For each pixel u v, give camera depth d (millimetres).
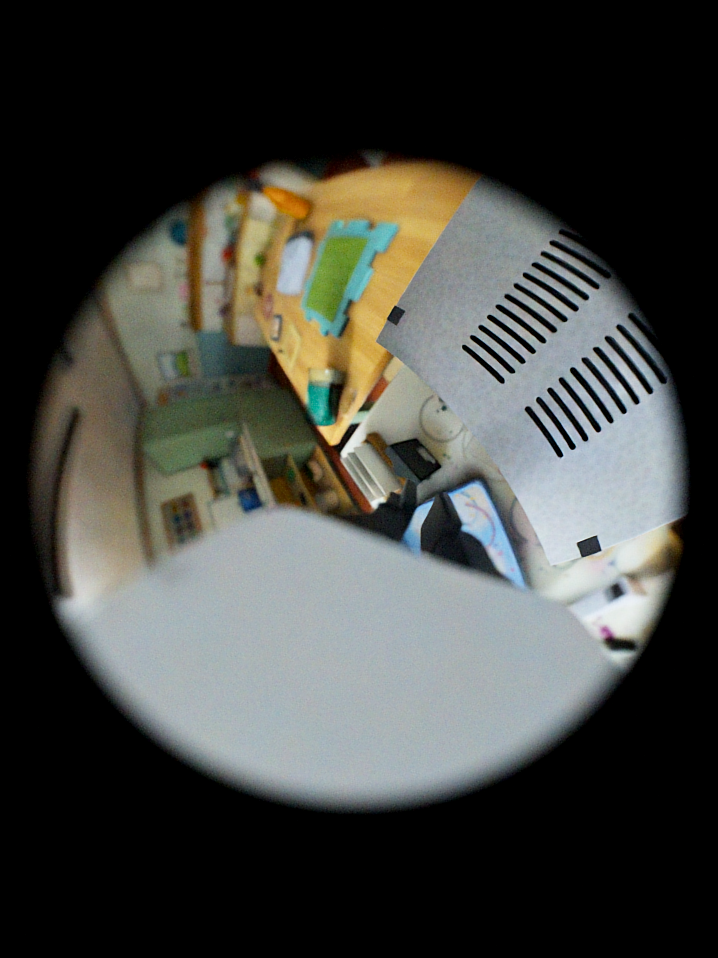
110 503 693
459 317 76
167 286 658
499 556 245
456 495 287
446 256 57
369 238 163
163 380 1477
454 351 90
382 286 215
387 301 225
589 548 53
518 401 73
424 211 91
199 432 1353
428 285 77
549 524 75
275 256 345
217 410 1537
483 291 57
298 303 401
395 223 127
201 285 888
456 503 292
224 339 1674
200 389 1908
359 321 285
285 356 558
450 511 72
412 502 70
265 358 2396
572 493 60
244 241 590
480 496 253
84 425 451
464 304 70
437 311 84
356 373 347
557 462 65
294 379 563
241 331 1382
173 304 855
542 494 76
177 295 808
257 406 1842
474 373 87
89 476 498
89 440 511
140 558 886
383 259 182
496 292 53
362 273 214
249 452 1674
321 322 348
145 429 993
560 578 160
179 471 1525
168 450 1209
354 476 373
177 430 1202
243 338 1465
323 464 2042
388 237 145
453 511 72
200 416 1398
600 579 105
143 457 1287
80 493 398
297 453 1945
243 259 735
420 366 112
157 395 1558
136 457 1228
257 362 2370
